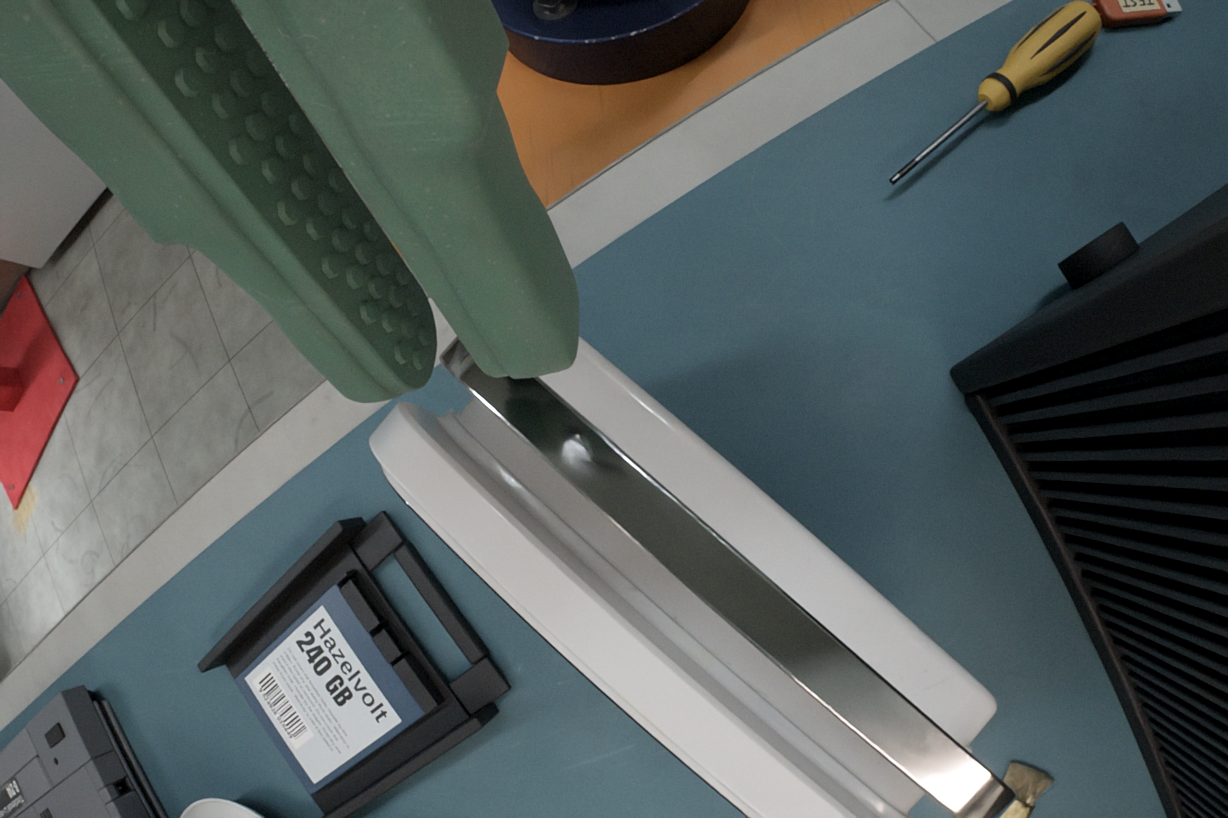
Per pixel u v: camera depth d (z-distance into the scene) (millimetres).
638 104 347
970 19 223
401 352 80
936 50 225
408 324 82
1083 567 192
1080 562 192
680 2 296
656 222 250
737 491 143
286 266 62
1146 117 204
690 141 250
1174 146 201
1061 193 214
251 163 54
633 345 251
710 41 331
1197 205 186
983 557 219
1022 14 216
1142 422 120
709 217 245
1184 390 100
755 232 241
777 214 239
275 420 292
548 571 123
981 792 99
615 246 253
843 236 233
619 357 252
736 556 111
